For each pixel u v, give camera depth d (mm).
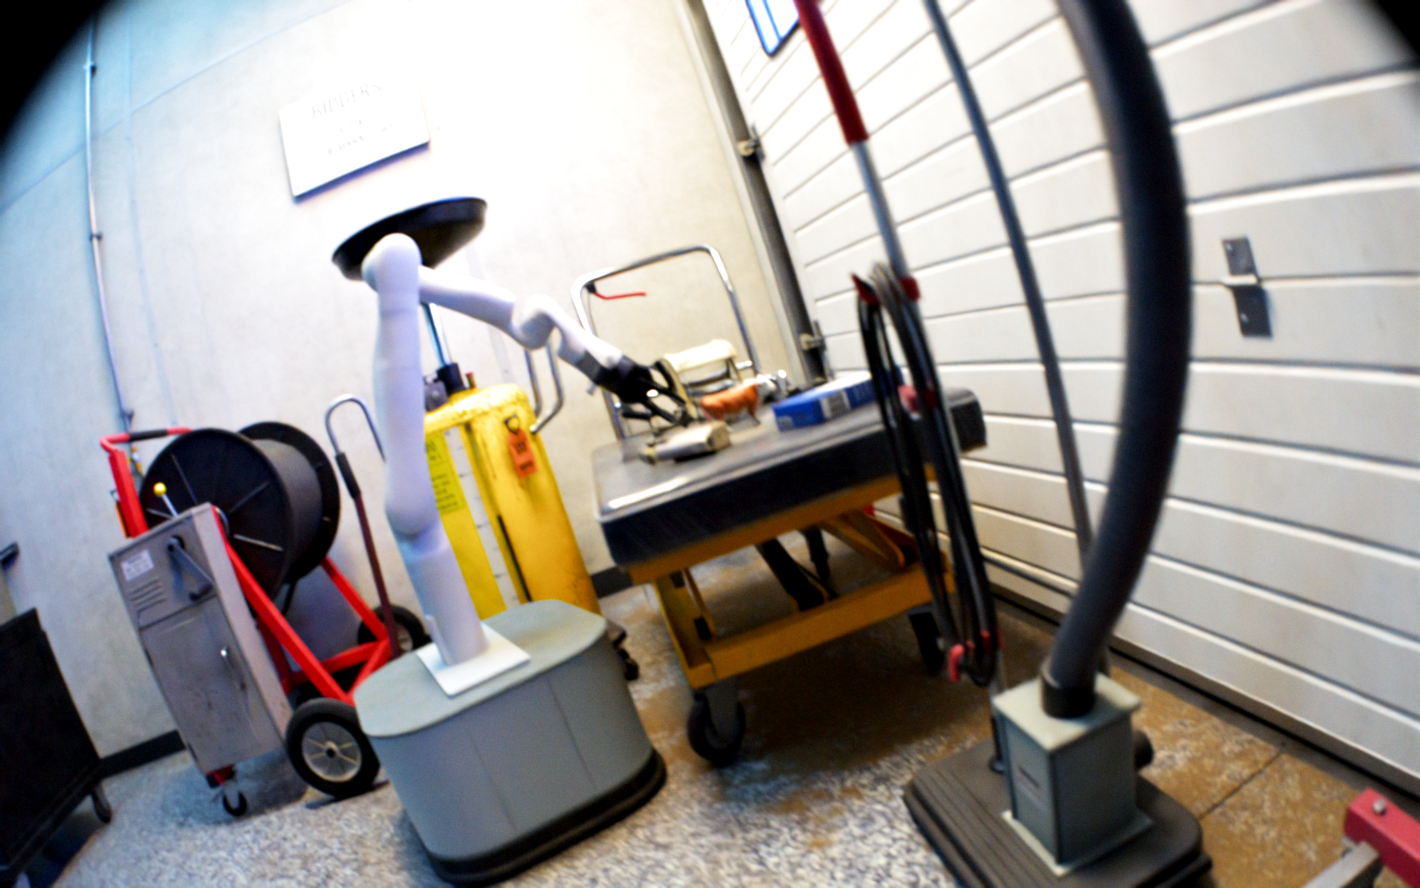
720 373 1926
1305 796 734
